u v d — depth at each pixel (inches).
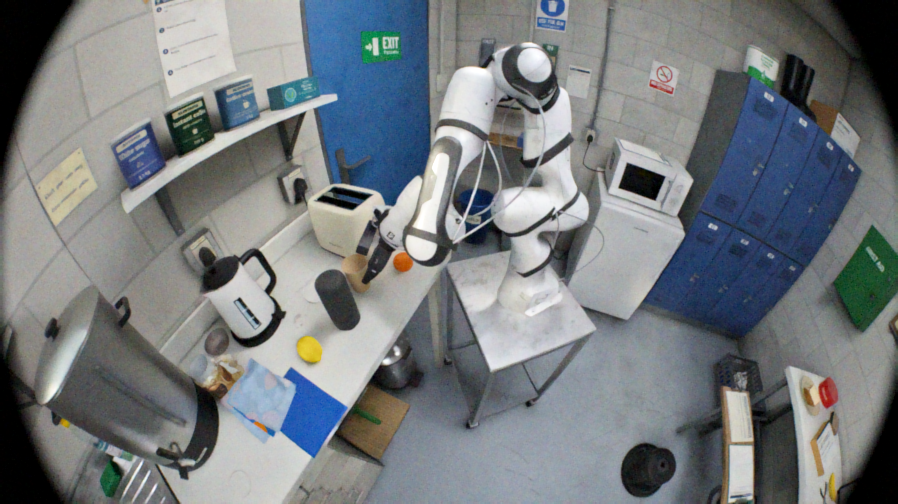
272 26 19.18
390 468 41.80
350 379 22.09
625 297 61.37
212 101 17.63
